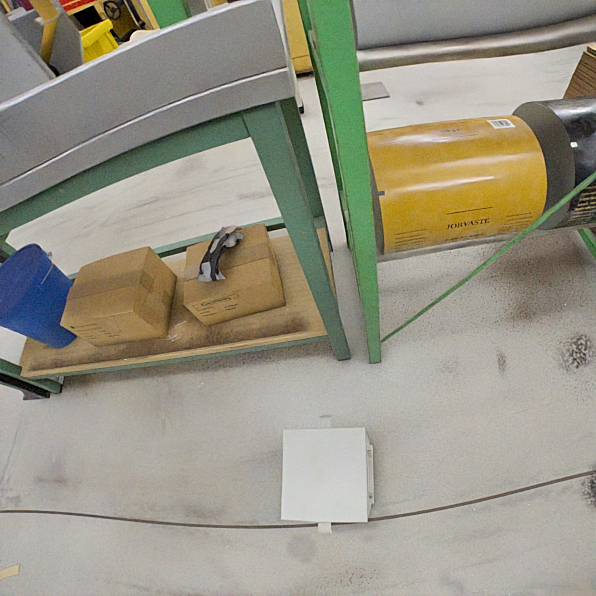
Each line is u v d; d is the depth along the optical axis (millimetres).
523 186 573
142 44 231
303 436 661
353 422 921
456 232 656
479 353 935
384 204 609
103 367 950
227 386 1054
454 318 1008
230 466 923
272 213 1400
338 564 732
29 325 838
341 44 255
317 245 544
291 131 794
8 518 948
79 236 1690
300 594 707
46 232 1839
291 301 902
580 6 338
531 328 931
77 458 1019
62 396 1169
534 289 989
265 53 258
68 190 384
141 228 1563
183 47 241
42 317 859
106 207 1761
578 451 728
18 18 281
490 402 859
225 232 818
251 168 1597
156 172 1805
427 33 368
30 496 974
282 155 389
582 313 908
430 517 747
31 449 1073
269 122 348
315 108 1781
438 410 884
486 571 649
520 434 794
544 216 505
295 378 1023
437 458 821
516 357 901
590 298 923
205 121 314
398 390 939
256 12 224
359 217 459
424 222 629
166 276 969
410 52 384
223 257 858
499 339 941
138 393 1106
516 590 616
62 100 258
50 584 816
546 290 977
